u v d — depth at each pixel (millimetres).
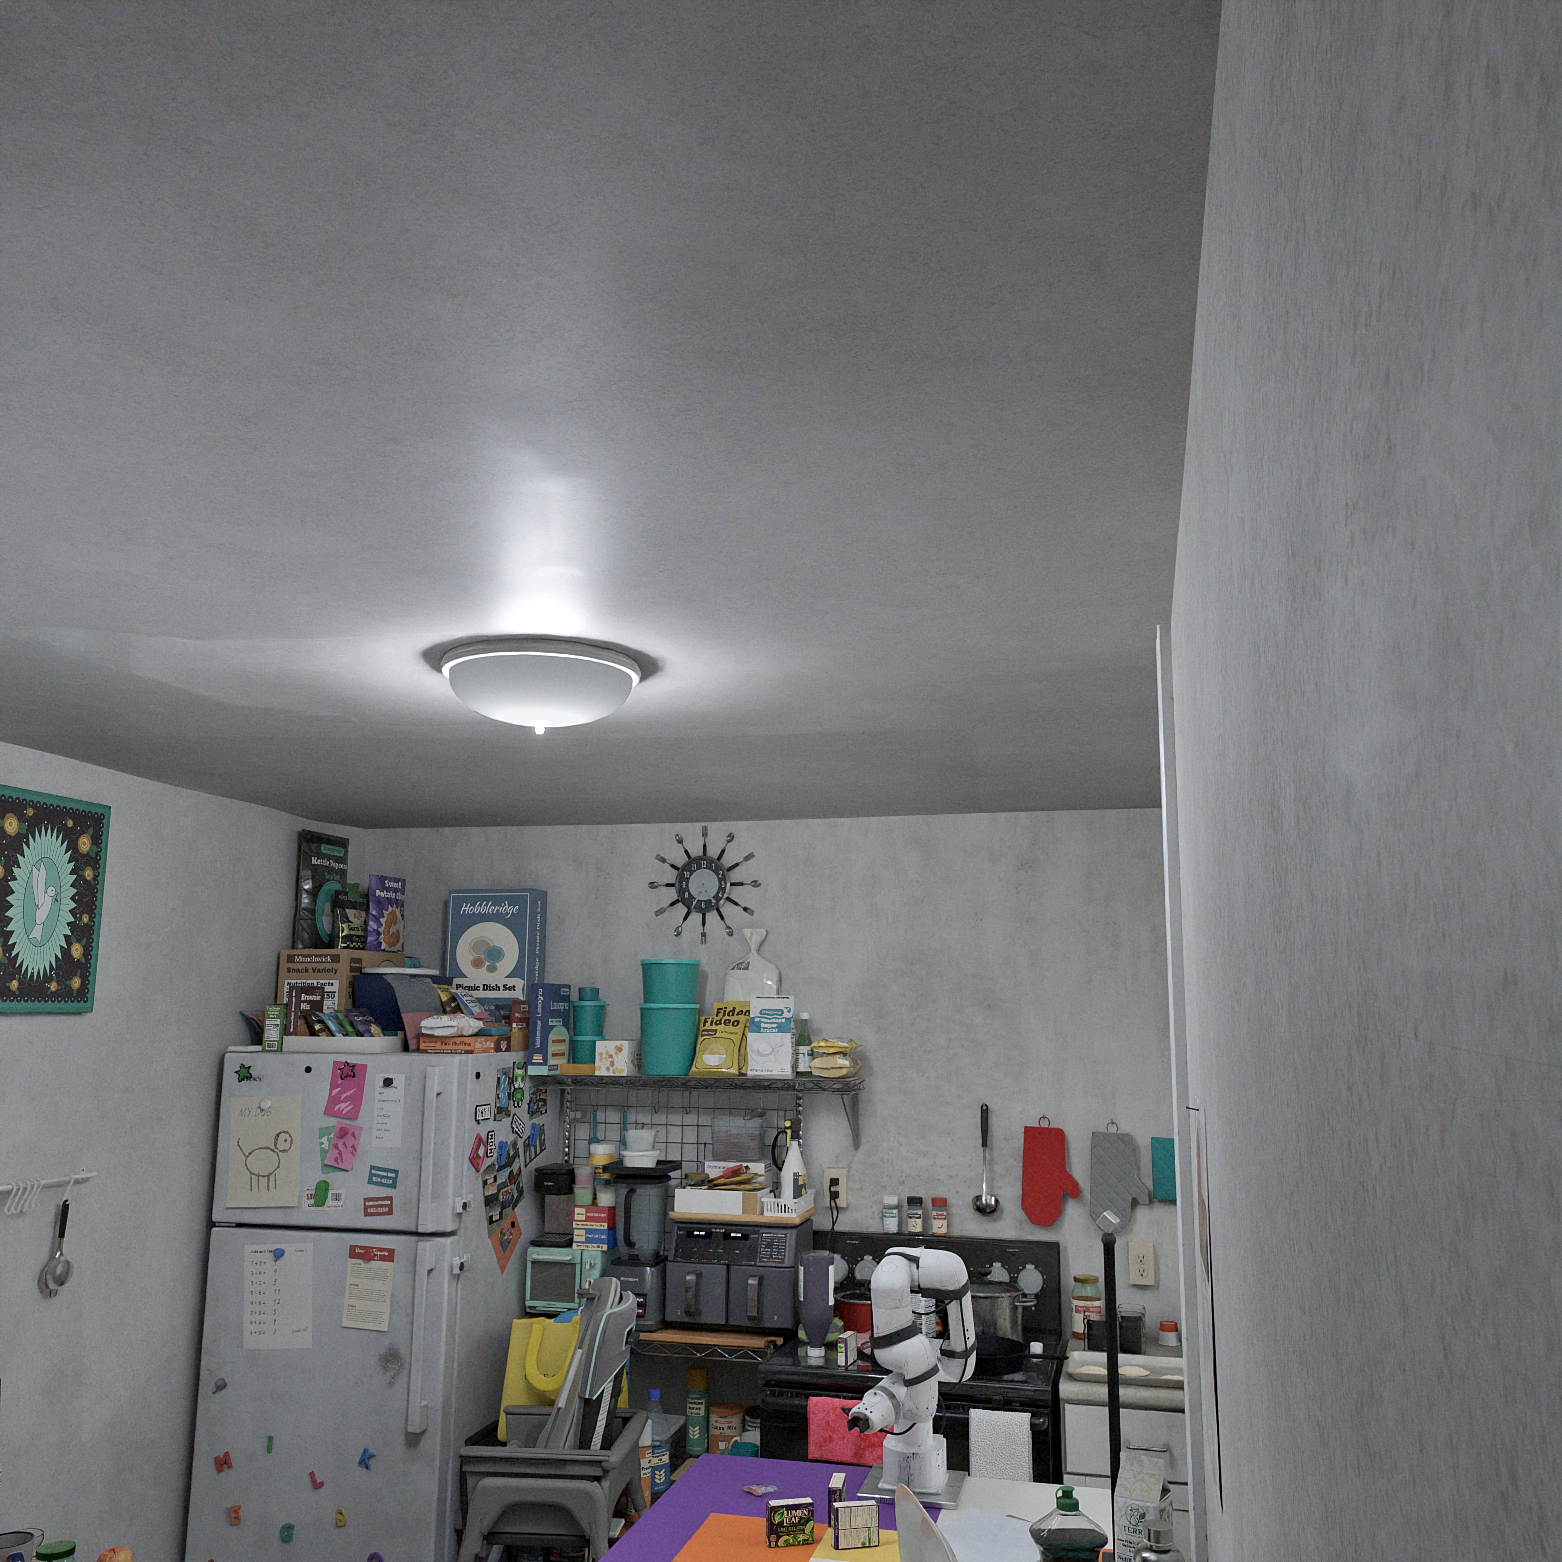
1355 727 443
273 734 3216
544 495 1713
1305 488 547
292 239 1162
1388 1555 439
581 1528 3305
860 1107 4437
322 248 1176
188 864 4079
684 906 4685
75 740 3390
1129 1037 4272
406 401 1454
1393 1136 401
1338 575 469
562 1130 4665
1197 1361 2106
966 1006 4406
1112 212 1122
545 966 4772
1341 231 443
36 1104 3499
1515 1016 266
